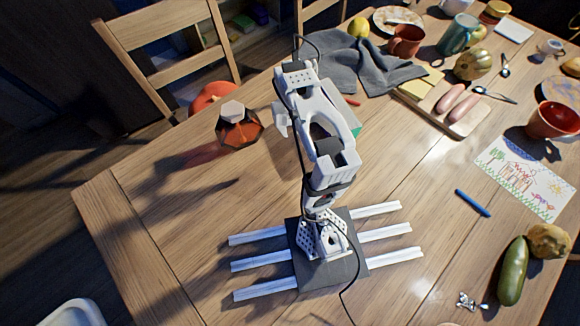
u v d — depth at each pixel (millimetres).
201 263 432
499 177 521
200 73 1715
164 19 661
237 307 400
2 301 1025
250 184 508
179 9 668
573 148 560
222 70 1731
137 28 634
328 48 710
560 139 547
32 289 1049
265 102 618
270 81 655
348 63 677
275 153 545
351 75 663
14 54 810
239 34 1810
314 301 405
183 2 663
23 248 1131
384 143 561
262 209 482
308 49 715
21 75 866
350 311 399
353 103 612
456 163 537
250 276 423
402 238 457
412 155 546
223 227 464
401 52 674
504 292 385
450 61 703
